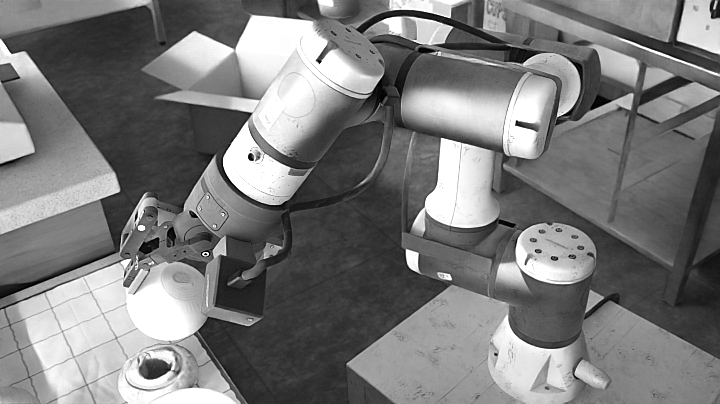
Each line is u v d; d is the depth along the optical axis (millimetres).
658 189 2219
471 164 789
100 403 796
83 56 3570
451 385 900
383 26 3037
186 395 726
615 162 2355
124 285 614
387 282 2094
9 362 853
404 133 2807
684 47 1638
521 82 509
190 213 568
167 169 2659
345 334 1929
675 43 1654
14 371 841
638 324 973
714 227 2053
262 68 2897
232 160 536
